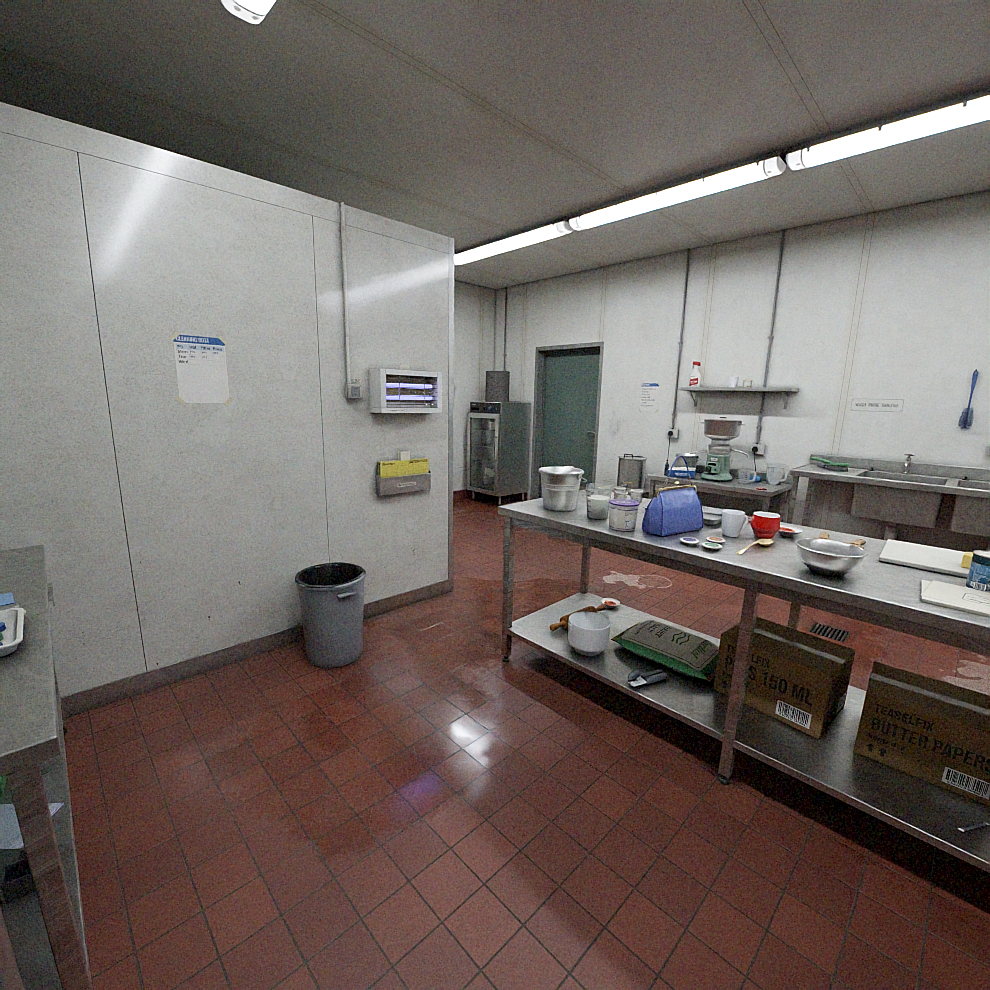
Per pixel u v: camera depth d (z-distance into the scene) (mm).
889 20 1794
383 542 3023
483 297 6457
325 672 2423
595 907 1309
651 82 2223
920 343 3525
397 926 1250
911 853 1472
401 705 2176
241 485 2378
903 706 1529
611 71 2155
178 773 1743
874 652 2715
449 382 3180
